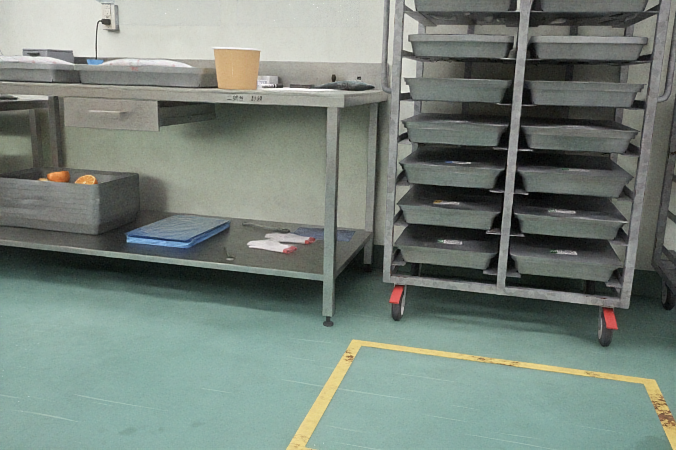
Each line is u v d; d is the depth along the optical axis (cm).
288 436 161.6
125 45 314.9
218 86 235.2
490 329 234.6
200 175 319.2
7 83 243.2
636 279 275.3
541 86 209.4
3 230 278.2
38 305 245.8
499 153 263.0
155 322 232.4
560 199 246.3
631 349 220.4
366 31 282.9
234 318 238.3
